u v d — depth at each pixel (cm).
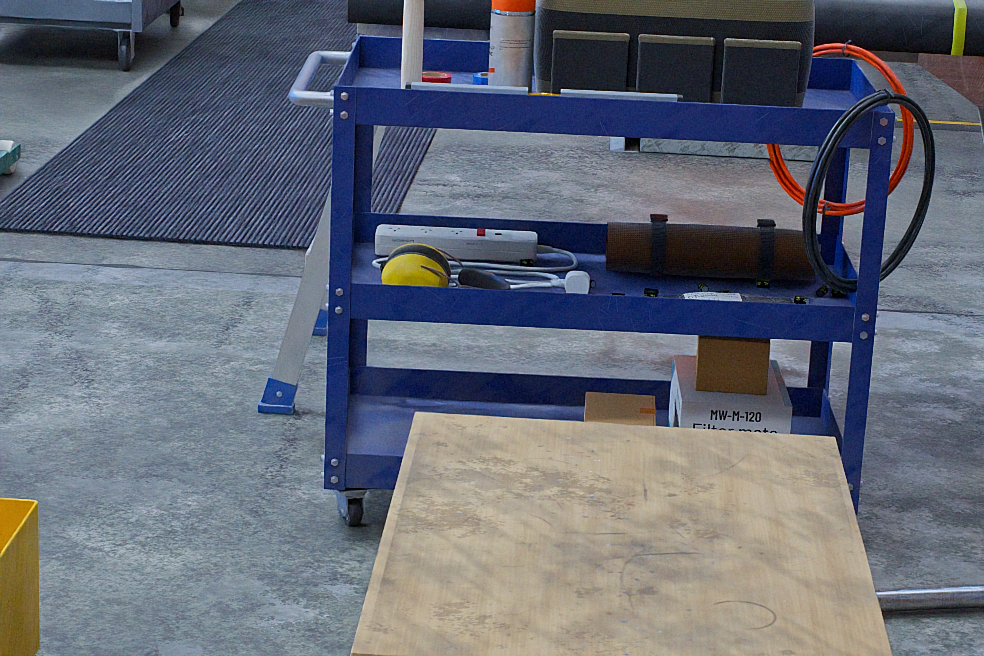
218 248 507.4
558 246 383.4
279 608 323.7
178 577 332.6
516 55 339.6
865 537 359.6
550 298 341.0
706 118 333.1
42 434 387.7
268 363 430.4
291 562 339.8
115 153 587.5
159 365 426.3
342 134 334.4
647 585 240.0
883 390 431.5
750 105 332.5
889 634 324.6
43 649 307.5
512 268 370.9
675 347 451.7
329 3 836.7
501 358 439.8
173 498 362.3
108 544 343.2
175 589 328.4
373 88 332.6
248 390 414.8
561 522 255.9
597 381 389.9
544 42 343.5
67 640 310.5
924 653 319.0
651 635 228.0
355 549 345.6
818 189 327.3
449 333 453.9
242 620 319.3
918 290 500.1
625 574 242.5
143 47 739.4
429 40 374.0
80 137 605.6
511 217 546.3
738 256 367.2
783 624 232.0
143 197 544.9
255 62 718.3
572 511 259.3
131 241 509.8
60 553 339.1
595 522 256.4
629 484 268.4
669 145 620.6
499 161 603.5
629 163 608.2
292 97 337.9
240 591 328.8
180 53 728.1
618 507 261.1
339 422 346.8
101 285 475.3
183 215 529.9
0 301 461.1
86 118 631.7
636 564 245.3
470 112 333.4
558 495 263.9
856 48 370.4
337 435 347.4
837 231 382.2
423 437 280.8
